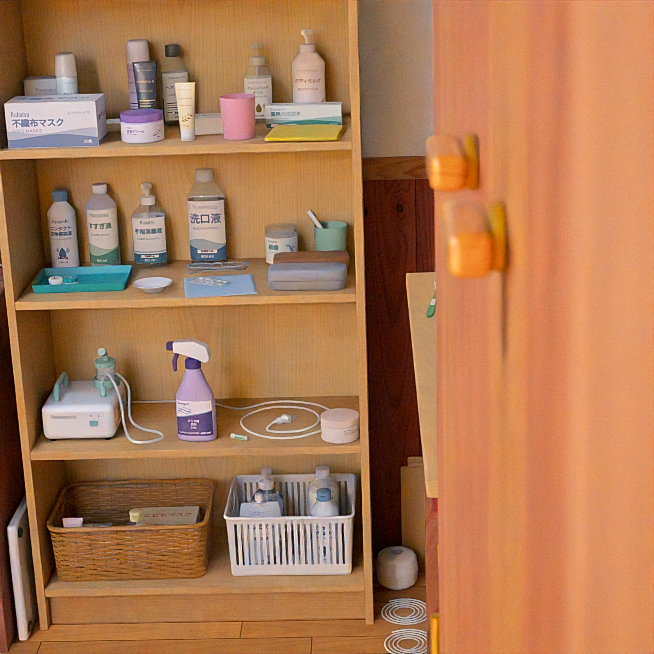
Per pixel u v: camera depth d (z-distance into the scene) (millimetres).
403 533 3455
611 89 244
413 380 3436
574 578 307
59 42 3198
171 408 3389
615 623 254
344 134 3007
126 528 3232
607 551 261
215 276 3187
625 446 239
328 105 3076
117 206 3307
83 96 3009
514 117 411
